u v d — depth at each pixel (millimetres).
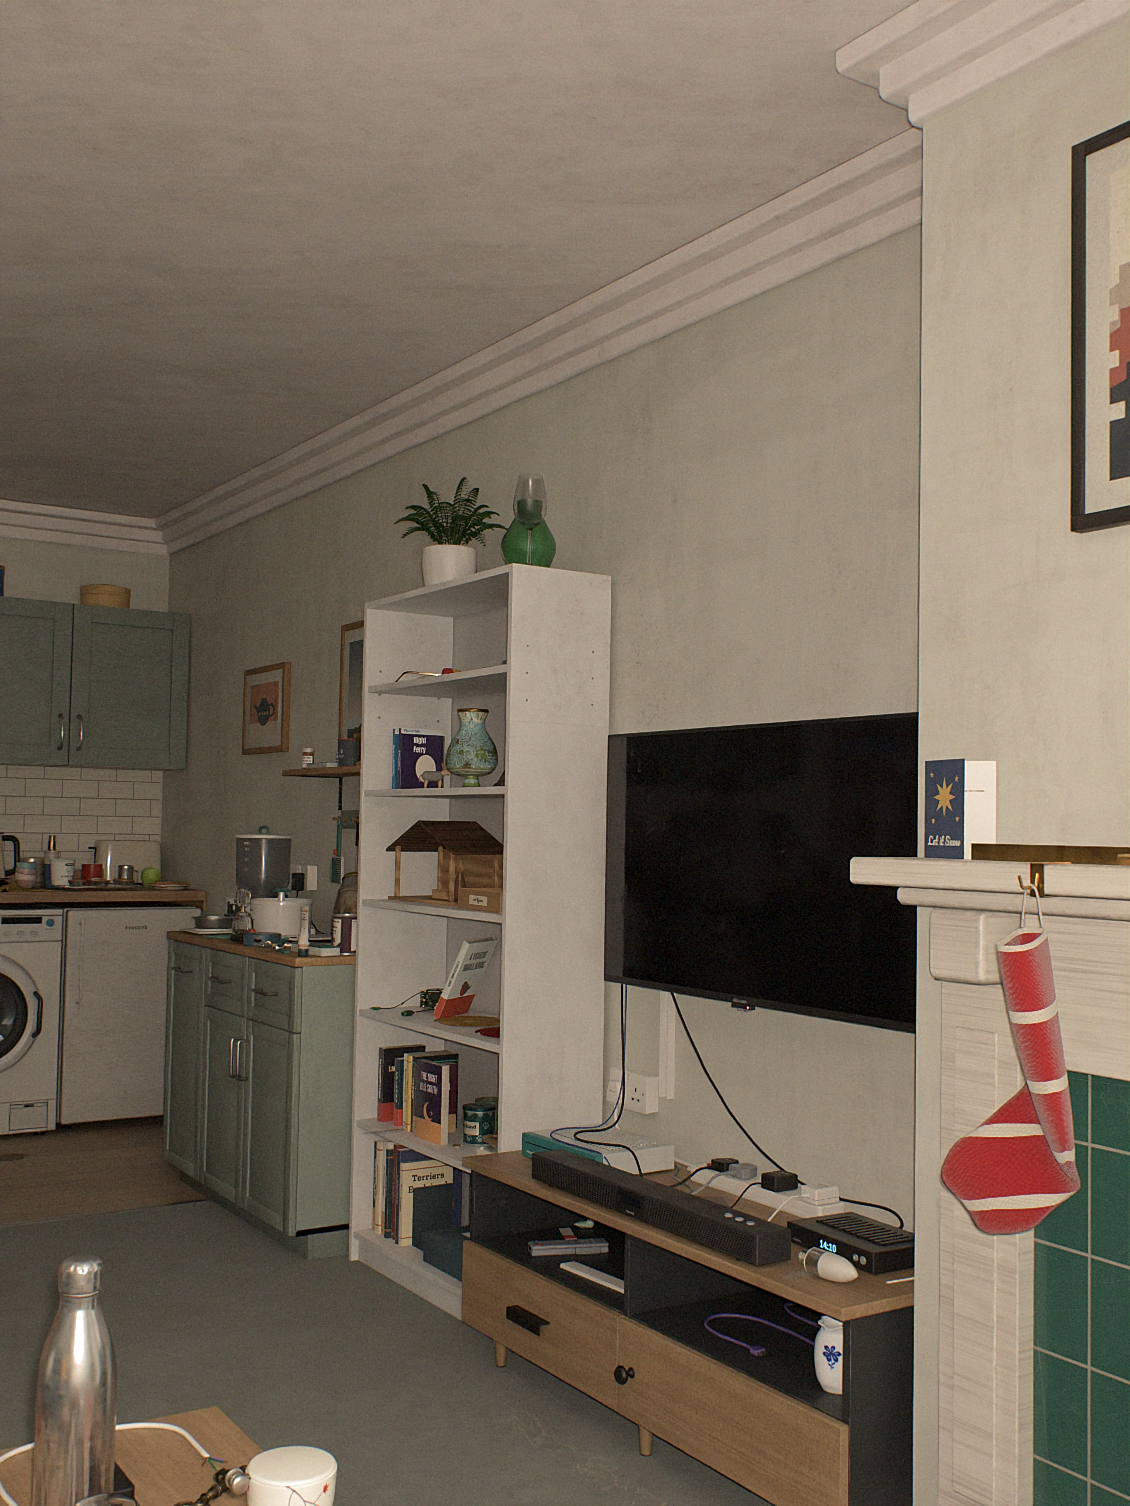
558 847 3524
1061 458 2169
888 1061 2817
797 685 3073
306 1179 4042
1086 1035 2052
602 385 3723
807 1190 2831
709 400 3358
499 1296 3167
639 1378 2743
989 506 2279
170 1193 4747
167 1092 4886
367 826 4113
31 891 5611
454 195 3065
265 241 3326
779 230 3094
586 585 3589
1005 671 2240
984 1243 2165
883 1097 2824
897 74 2404
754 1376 2507
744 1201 2964
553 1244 3203
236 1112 4386
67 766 6115
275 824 5391
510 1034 3438
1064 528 2160
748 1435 2484
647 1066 3453
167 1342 3391
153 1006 5791
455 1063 3942
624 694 3590
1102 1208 2046
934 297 2391
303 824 5179
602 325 3635
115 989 5713
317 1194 4059
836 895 2769
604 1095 3593
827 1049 2956
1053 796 2157
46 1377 1534
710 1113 3254
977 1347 2168
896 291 2880
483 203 3102
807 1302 2373
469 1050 4102
